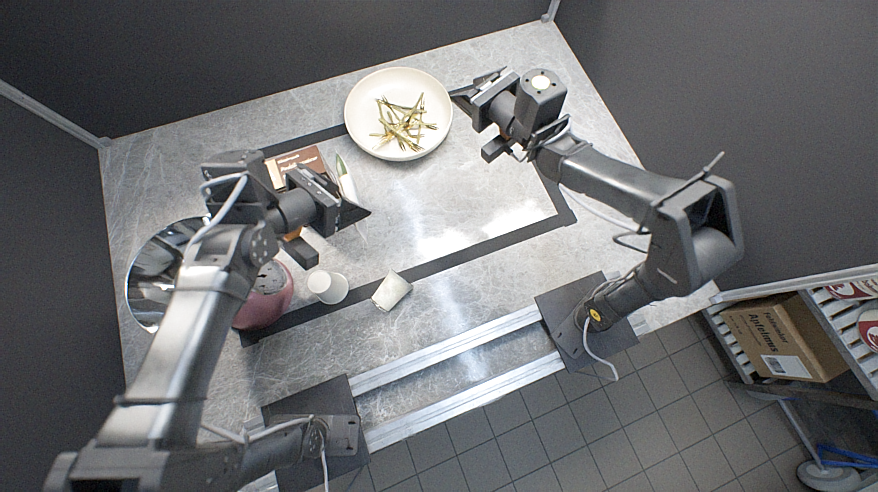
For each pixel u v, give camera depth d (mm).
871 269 521
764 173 635
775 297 1407
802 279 620
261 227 396
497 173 896
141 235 815
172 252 630
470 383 743
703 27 646
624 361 1633
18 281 595
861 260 544
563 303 754
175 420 279
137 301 580
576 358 712
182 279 338
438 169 893
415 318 780
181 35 723
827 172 546
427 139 905
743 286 758
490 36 1030
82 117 805
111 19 653
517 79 567
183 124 907
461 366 753
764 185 642
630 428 1548
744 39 590
